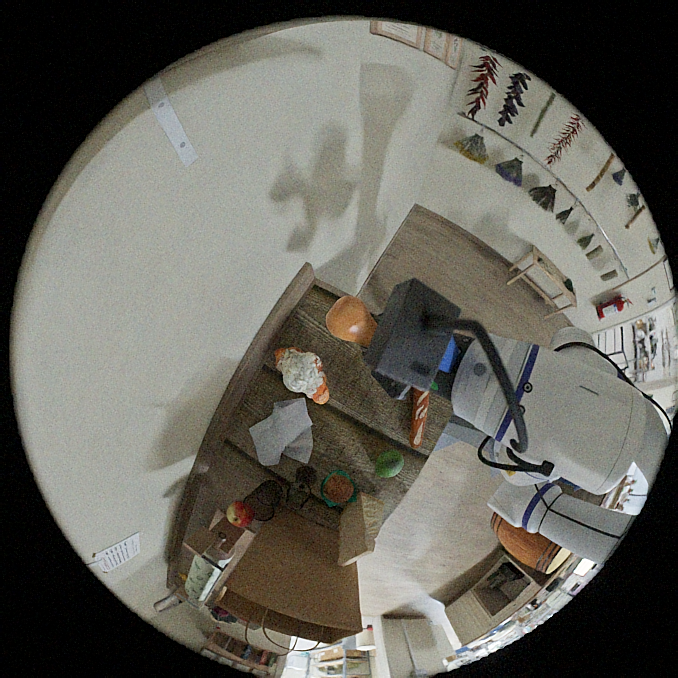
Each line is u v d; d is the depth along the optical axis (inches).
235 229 9.13
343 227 22.48
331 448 18.57
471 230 60.75
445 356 5.51
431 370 5.05
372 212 28.51
